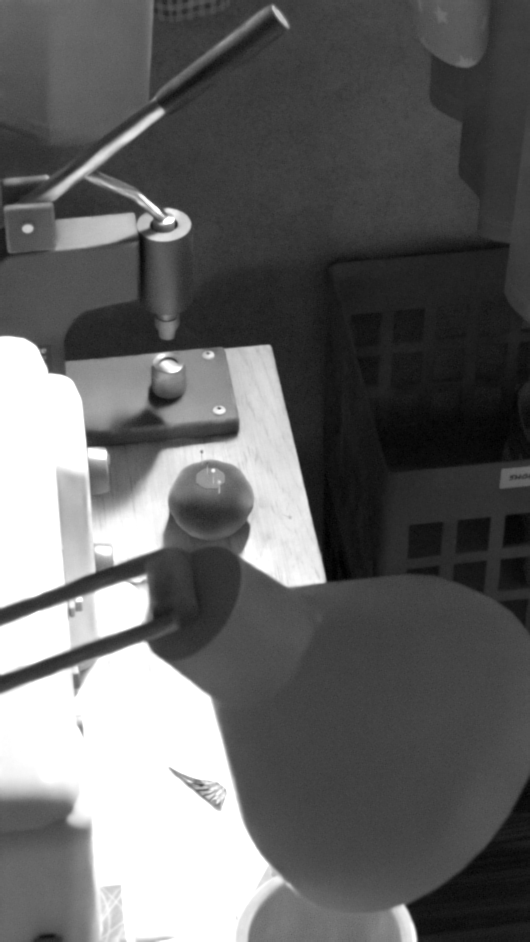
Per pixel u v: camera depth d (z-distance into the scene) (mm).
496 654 886
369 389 2539
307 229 2429
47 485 1321
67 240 1664
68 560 1423
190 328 2496
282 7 2238
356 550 2400
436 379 2551
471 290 2464
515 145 1935
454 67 2122
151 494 1722
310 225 2426
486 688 875
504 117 1921
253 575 850
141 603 1640
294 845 886
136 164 2337
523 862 2535
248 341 2522
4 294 1675
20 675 838
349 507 2419
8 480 1312
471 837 870
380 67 2304
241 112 2314
